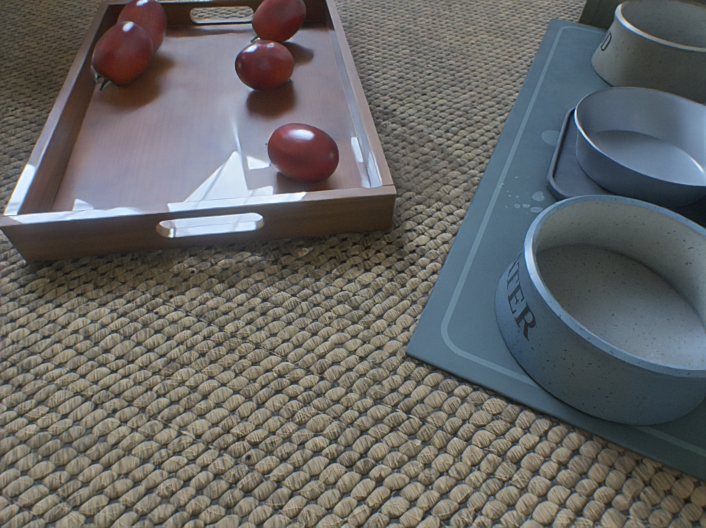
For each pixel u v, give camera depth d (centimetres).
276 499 28.6
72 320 36.4
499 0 79.5
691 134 49.4
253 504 28.4
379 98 58.4
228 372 33.9
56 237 38.3
